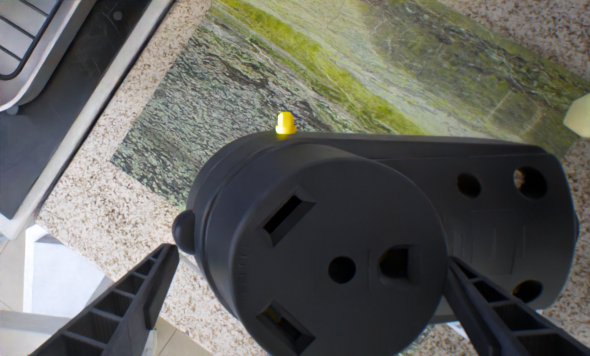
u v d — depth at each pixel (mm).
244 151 117
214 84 417
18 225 451
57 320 542
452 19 380
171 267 125
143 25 432
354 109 393
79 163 443
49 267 1137
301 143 112
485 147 115
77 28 420
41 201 463
